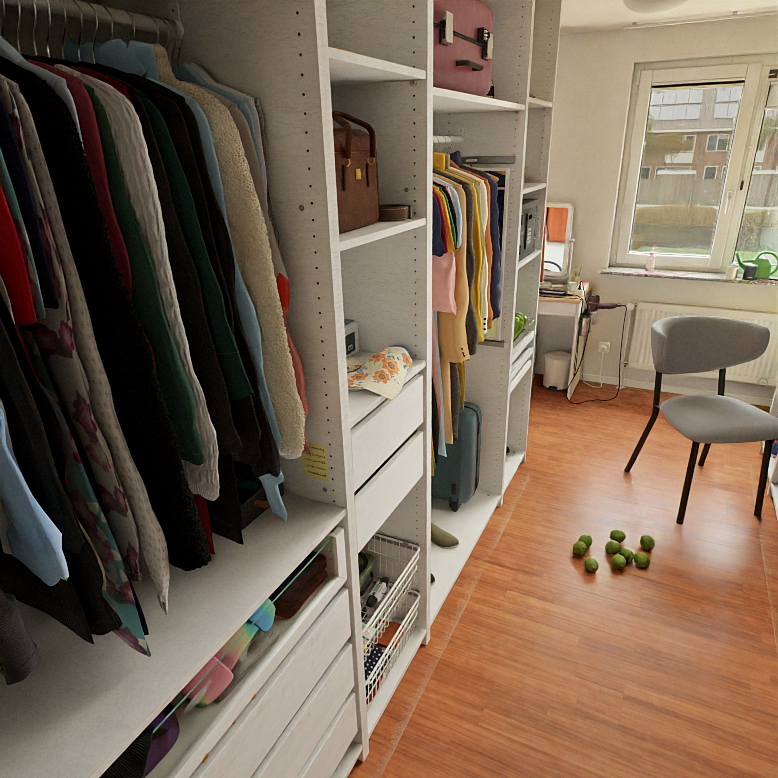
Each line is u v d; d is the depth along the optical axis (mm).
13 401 728
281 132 1103
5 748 853
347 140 1217
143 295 913
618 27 3596
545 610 2335
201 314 967
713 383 4172
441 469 2768
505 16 2171
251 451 1117
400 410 1618
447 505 2893
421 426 1821
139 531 950
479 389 2805
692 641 2174
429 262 1621
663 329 2949
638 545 2697
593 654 2129
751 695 1958
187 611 1098
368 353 1794
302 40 1018
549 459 3447
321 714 1457
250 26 1051
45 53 1135
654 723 1872
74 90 785
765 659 2092
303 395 1236
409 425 1697
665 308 4033
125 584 932
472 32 1795
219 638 1036
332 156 1105
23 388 709
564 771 1736
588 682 2019
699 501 3013
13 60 783
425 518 1954
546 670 2069
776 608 2317
